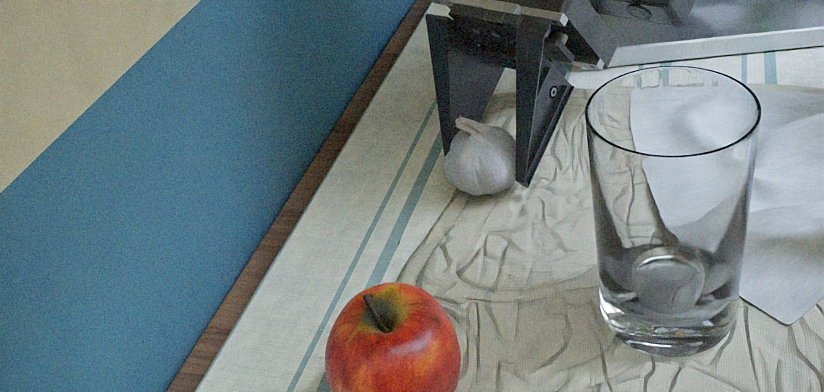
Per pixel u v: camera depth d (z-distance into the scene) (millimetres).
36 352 398
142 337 475
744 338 435
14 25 375
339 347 398
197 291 525
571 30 512
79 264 423
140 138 464
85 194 425
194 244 519
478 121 589
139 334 472
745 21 660
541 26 497
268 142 600
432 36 553
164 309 493
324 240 554
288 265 540
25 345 391
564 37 522
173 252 499
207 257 534
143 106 465
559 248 511
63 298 414
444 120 571
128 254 460
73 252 419
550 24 518
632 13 590
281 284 526
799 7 664
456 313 482
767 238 459
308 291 517
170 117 489
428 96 678
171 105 490
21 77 381
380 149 628
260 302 516
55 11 399
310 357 473
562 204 543
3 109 372
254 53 575
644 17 588
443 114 570
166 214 491
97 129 431
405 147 625
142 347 475
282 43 612
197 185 519
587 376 432
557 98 548
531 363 444
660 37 660
